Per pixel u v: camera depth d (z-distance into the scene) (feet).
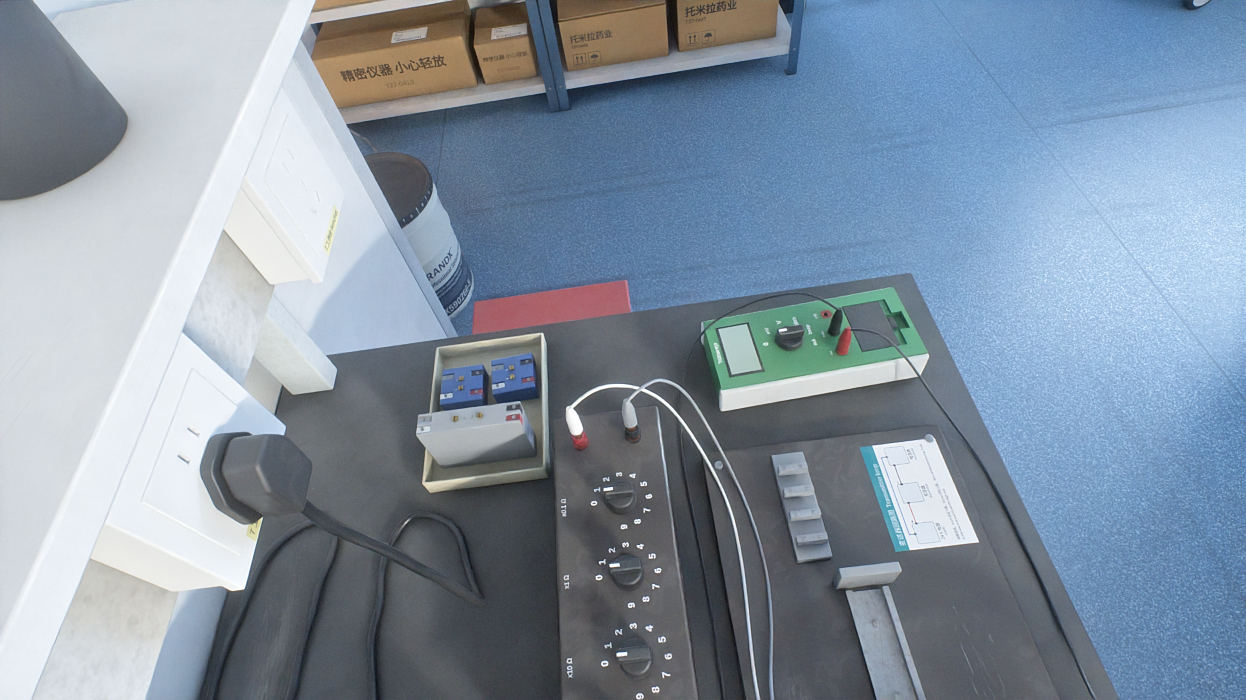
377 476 2.220
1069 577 4.295
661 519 1.754
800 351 2.143
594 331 2.475
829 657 1.692
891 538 1.848
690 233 6.601
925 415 2.102
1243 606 4.077
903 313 2.182
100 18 1.403
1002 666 1.633
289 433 2.371
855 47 8.167
